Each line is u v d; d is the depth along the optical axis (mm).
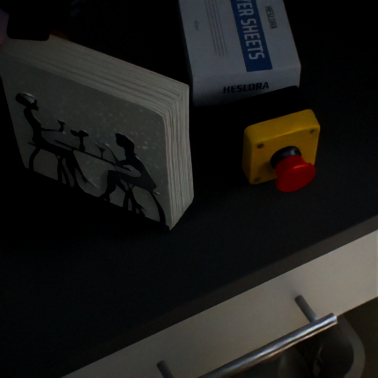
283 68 1034
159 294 929
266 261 949
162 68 1099
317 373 1764
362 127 1044
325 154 1024
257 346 1104
